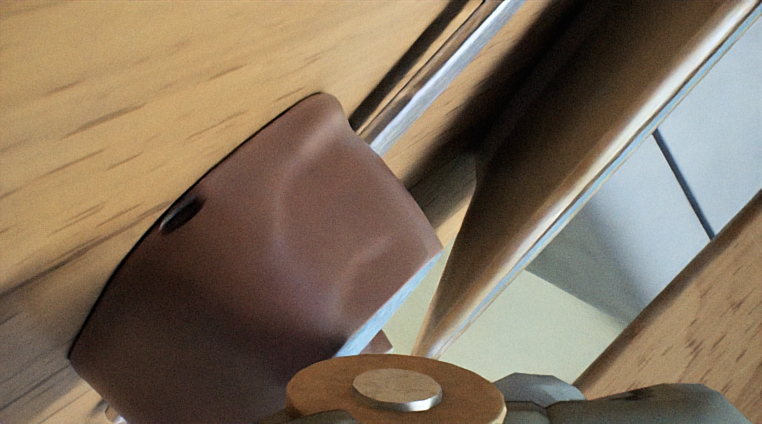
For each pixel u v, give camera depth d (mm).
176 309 142
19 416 158
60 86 95
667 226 850
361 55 161
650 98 244
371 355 114
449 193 364
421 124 237
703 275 632
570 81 277
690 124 841
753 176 876
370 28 155
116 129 111
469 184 391
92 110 103
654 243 851
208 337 142
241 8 113
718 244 629
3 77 86
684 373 643
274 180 146
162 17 100
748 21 421
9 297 121
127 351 147
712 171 858
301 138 149
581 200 410
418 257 150
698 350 639
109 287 145
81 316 147
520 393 133
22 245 114
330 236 146
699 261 633
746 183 874
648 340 644
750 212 622
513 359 1414
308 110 152
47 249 120
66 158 106
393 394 107
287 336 141
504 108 304
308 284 142
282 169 147
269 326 141
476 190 314
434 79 179
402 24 166
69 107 99
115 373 150
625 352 649
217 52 117
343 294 144
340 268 144
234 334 141
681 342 640
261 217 143
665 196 844
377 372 110
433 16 178
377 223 149
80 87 98
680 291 636
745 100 858
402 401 106
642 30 259
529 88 294
